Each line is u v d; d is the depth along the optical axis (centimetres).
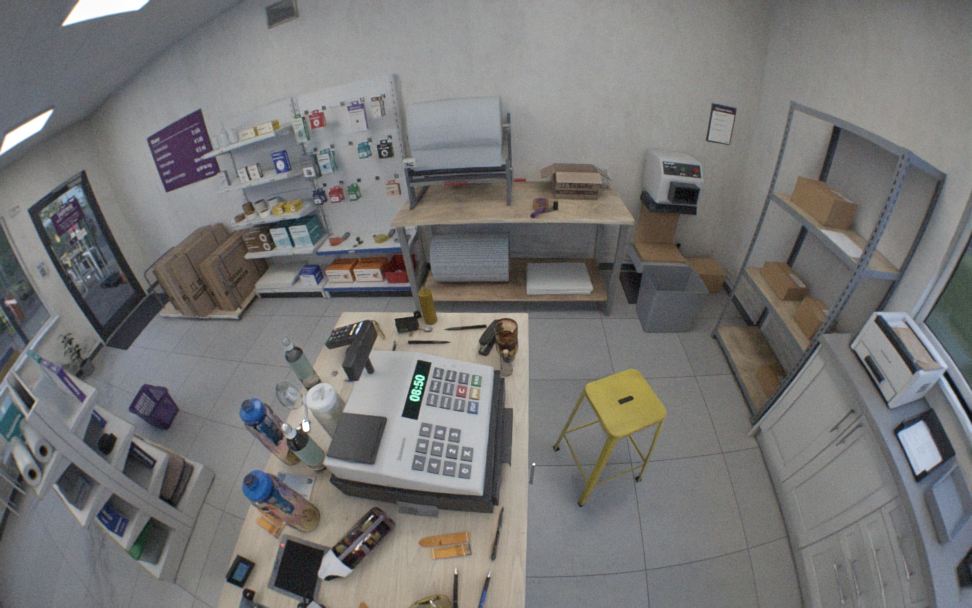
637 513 144.0
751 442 163.4
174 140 219.7
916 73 48.9
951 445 45.2
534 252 302.2
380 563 61.9
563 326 252.5
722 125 206.9
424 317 122.9
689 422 181.1
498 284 270.0
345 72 201.4
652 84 197.6
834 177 131.5
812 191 126.7
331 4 164.1
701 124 211.1
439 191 249.4
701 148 223.8
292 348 90.4
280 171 225.0
